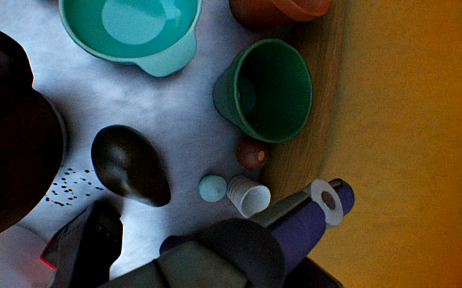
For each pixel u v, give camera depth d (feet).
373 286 0.468
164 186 0.575
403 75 0.517
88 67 0.492
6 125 0.208
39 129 0.293
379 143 0.595
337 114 0.798
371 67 0.647
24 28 0.348
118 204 0.625
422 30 0.430
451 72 0.352
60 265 0.313
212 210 0.825
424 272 0.336
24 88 0.278
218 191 0.718
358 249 0.574
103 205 0.571
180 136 0.693
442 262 0.299
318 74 0.663
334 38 0.597
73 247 0.354
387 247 0.477
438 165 0.385
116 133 0.420
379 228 0.526
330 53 0.614
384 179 0.554
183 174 0.728
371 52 0.645
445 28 0.348
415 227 0.412
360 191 0.634
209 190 0.717
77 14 0.369
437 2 0.353
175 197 0.730
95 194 0.578
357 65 0.712
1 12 0.286
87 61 0.486
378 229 0.528
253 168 0.735
